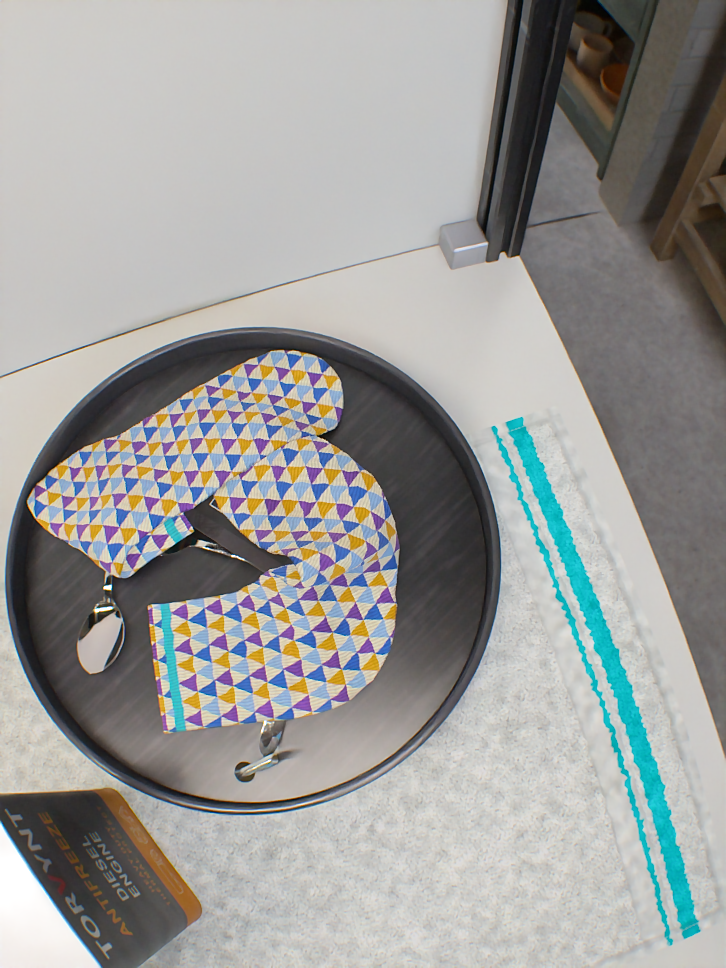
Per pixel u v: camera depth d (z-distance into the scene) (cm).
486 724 48.6
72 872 32.0
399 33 39.4
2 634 51.1
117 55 35.0
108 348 58.8
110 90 37.1
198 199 48.1
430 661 49.0
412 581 50.8
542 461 54.4
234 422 52.7
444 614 50.0
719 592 136.2
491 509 49.9
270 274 58.5
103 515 50.3
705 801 46.1
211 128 42.5
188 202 48.0
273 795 46.4
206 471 51.4
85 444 54.5
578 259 160.7
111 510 50.3
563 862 45.3
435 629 49.7
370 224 56.3
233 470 51.1
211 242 52.7
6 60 32.4
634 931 43.4
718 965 42.3
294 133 45.1
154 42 35.1
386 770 44.8
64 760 48.2
